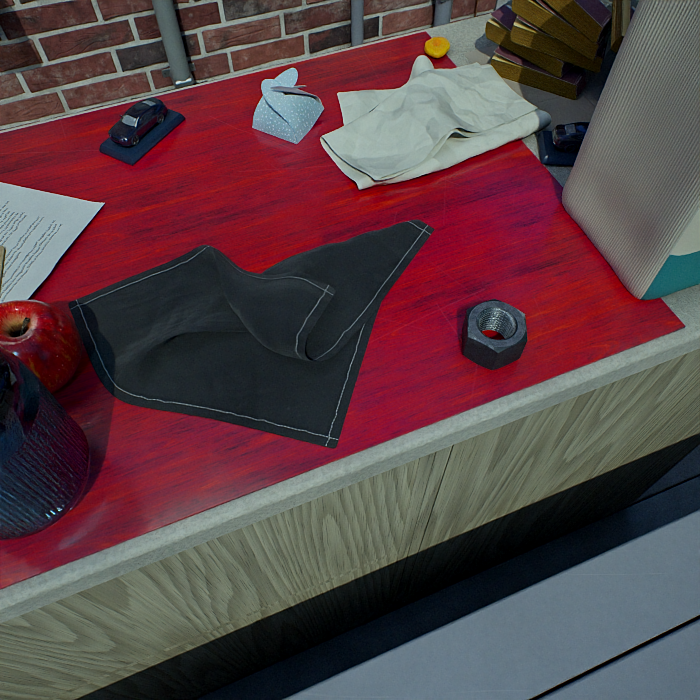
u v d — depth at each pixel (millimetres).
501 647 668
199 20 1741
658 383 668
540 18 660
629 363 516
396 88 726
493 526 947
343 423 481
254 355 518
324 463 464
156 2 1595
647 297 538
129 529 438
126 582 524
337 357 516
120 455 470
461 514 801
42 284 566
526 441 650
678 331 530
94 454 471
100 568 428
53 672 654
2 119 1748
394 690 647
